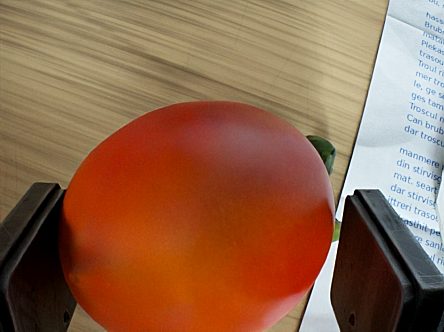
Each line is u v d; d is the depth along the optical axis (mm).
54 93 152
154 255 75
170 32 161
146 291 76
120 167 82
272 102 158
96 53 157
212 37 162
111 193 79
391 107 161
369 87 163
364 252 88
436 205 151
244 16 165
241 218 80
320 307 143
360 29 169
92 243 77
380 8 172
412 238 80
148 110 154
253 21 165
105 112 152
